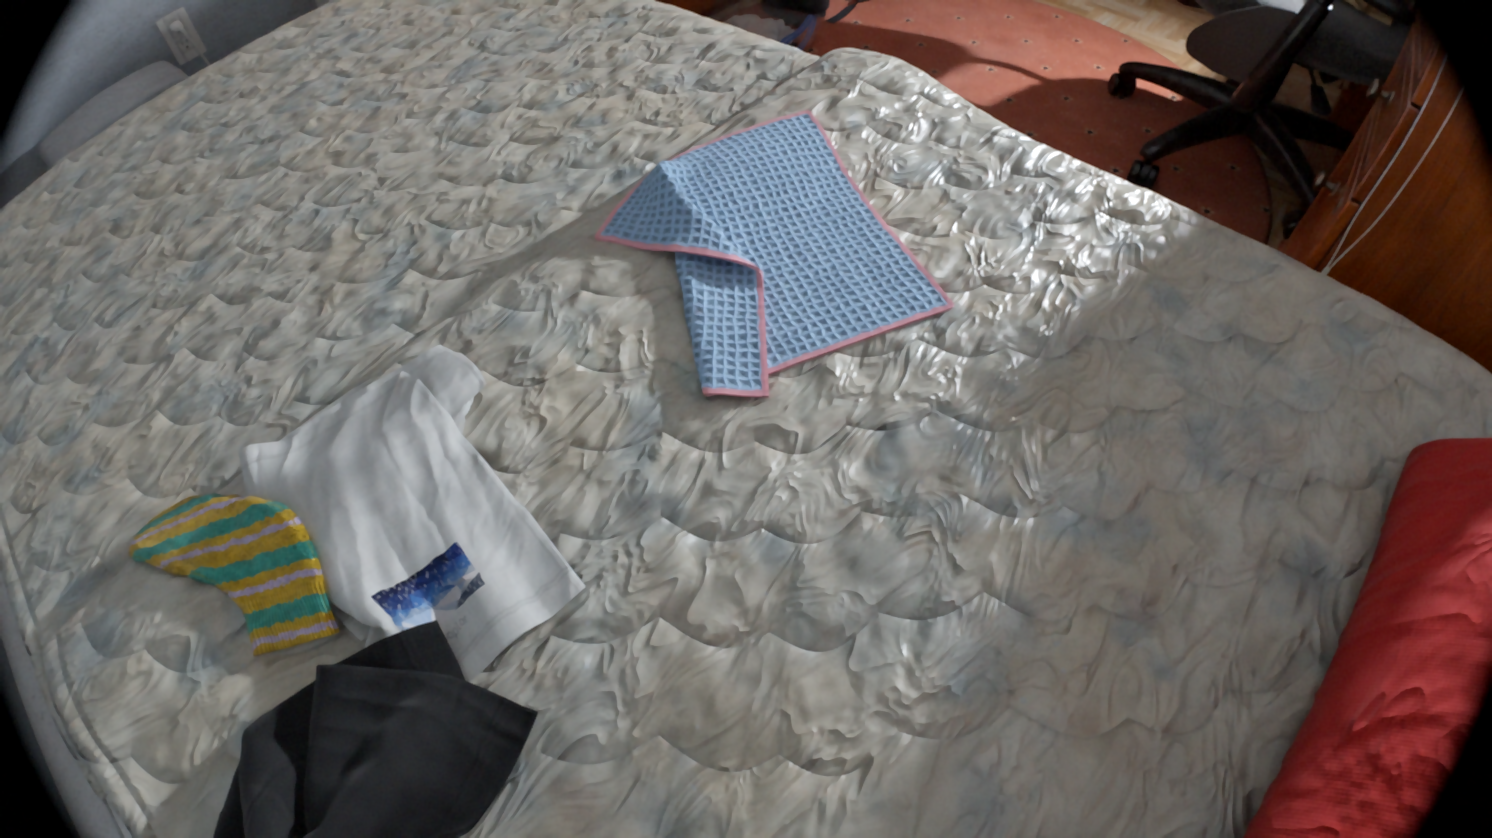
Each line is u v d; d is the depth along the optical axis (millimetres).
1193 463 467
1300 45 1011
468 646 412
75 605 435
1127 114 1577
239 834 340
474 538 449
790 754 375
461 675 401
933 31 1828
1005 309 556
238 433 519
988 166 663
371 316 584
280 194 700
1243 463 465
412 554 440
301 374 550
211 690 391
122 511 480
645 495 471
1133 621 407
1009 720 380
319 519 425
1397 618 328
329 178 709
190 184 728
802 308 562
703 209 601
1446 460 396
